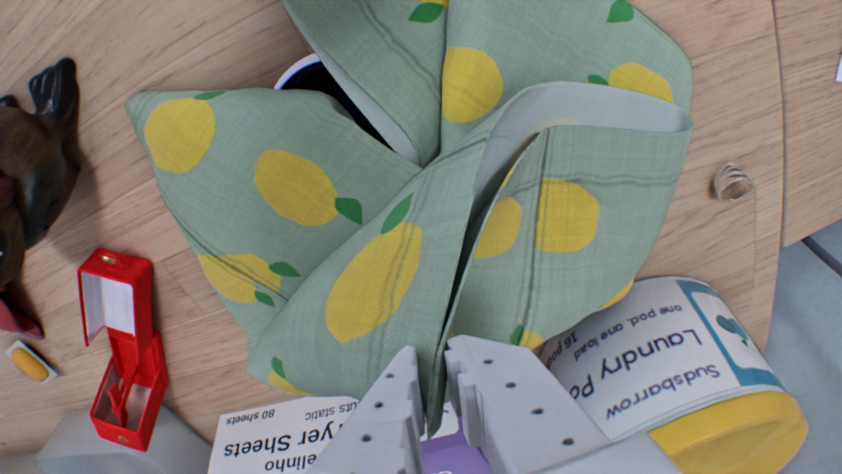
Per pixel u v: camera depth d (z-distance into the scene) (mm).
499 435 82
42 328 275
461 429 253
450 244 129
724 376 196
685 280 261
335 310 144
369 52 174
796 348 323
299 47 188
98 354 289
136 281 224
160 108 180
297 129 172
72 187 196
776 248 263
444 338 113
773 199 241
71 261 242
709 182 233
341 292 147
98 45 176
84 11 166
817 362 303
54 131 176
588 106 192
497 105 180
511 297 211
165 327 273
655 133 175
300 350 153
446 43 185
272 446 288
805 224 253
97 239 234
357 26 172
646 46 186
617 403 212
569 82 181
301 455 275
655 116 194
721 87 203
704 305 242
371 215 189
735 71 198
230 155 179
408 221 148
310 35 165
